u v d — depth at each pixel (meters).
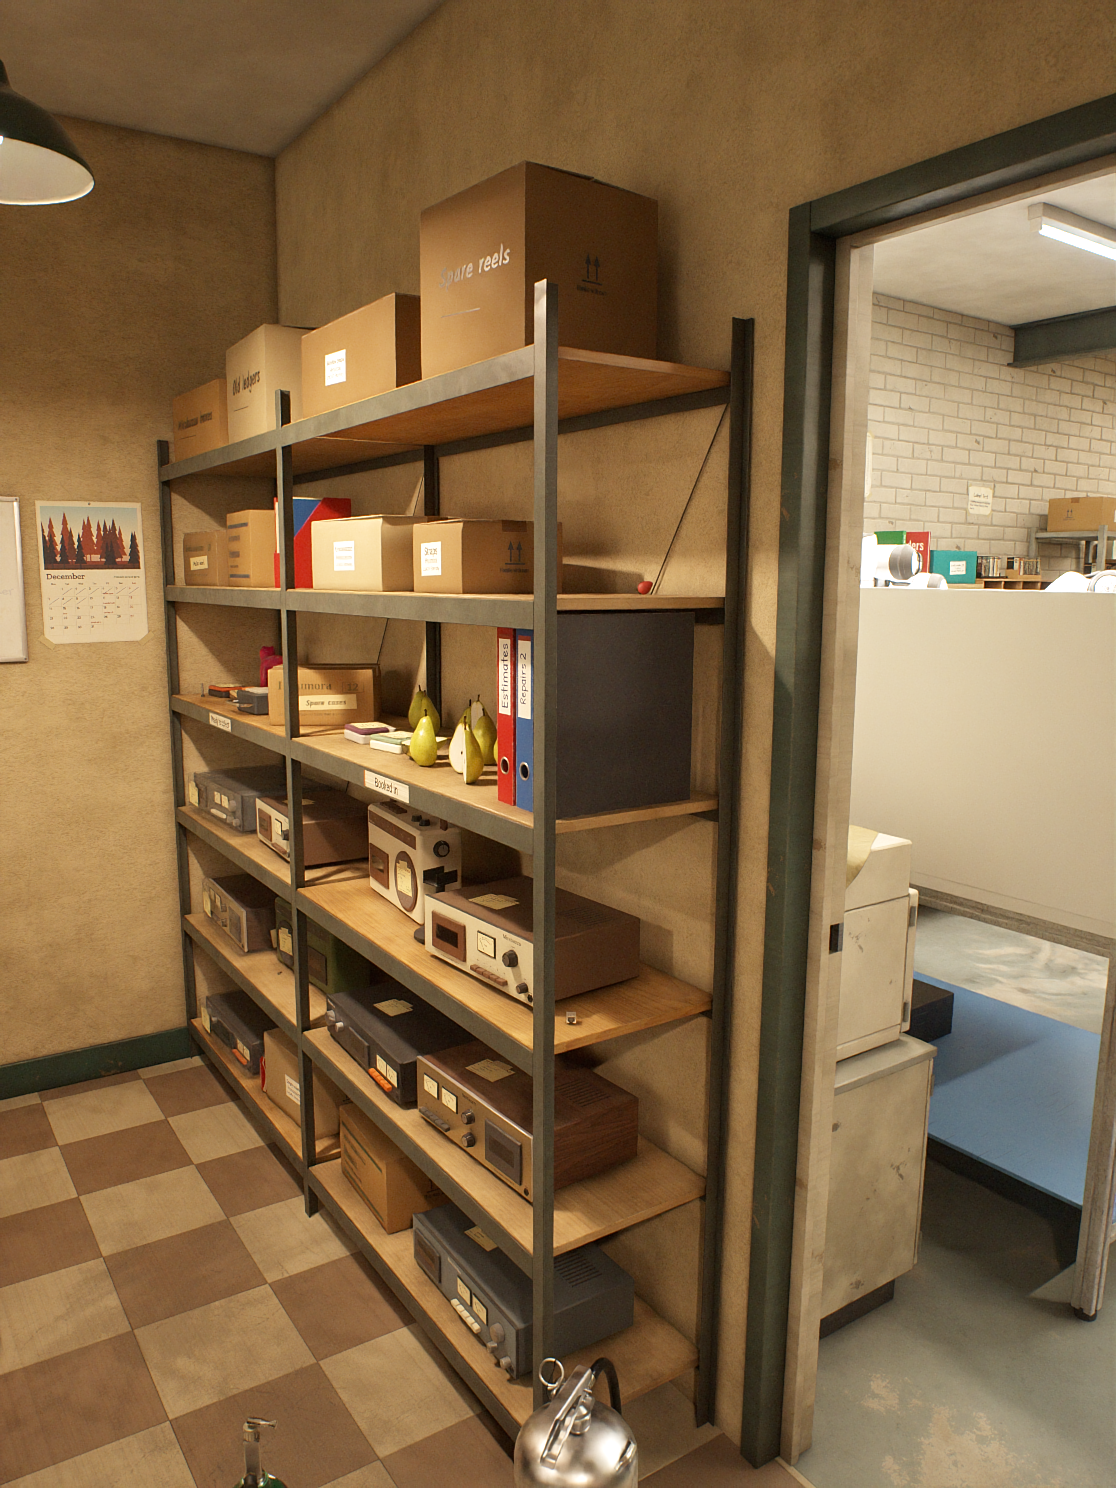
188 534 3.229
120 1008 3.419
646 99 1.851
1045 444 5.791
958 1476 1.877
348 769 2.196
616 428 2.004
